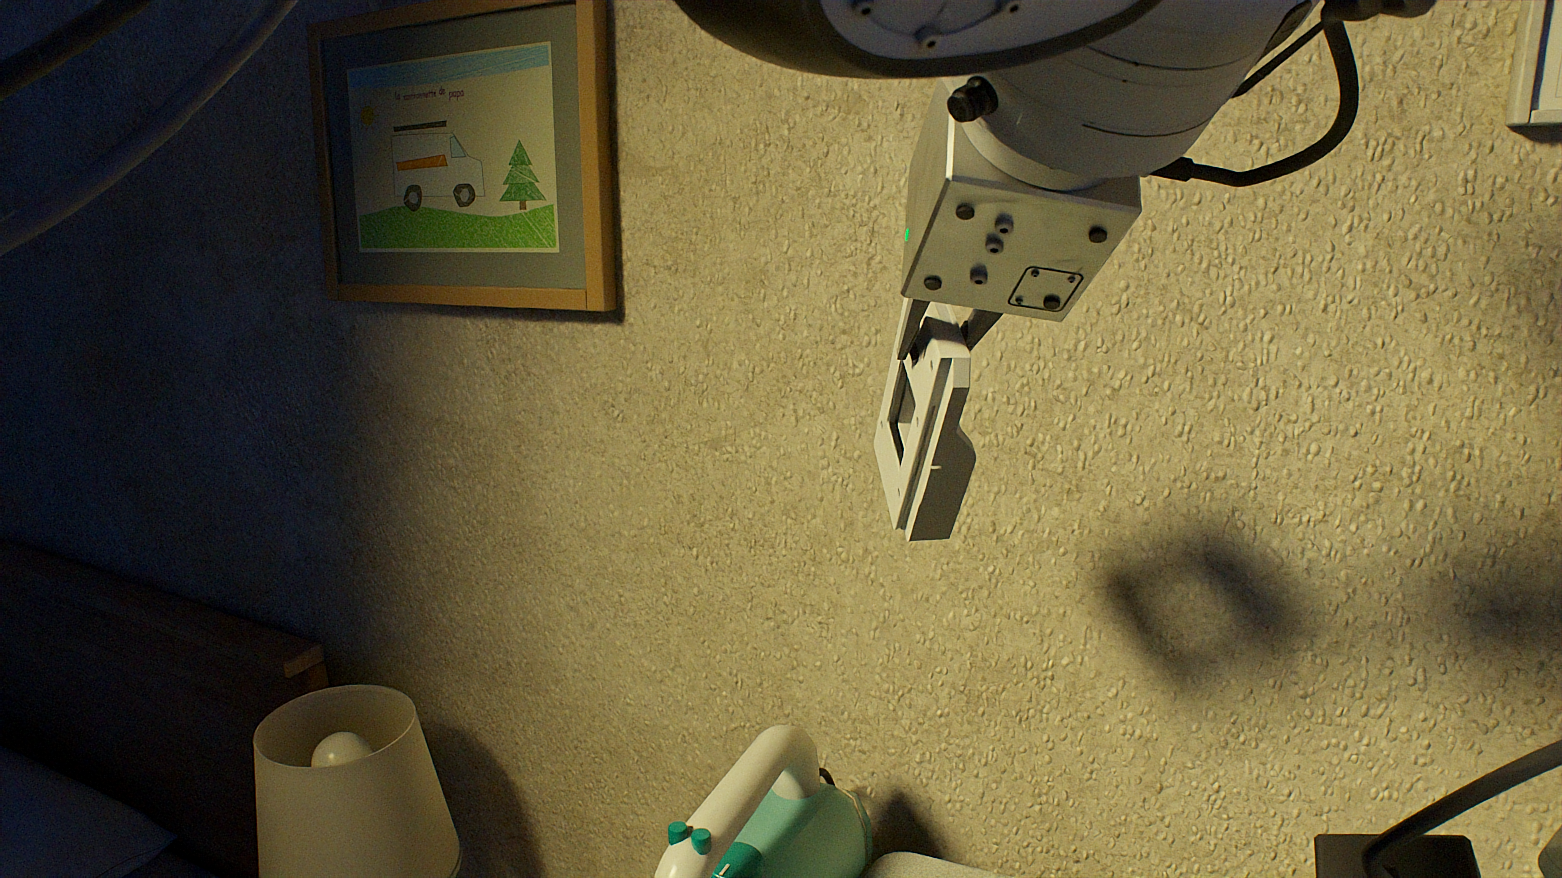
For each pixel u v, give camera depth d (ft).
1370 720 2.005
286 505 3.464
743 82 2.330
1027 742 2.383
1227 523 2.061
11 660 4.583
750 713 2.736
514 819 3.294
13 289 4.059
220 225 3.302
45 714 4.542
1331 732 2.048
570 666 3.000
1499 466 1.796
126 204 3.537
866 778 2.615
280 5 0.590
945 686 2.450
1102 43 0.715
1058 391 2.166
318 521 3.398
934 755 2.507
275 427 3.394
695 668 2.785
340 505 3.322
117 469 3.965
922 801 2.554
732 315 2.483
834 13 0.532
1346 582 1.972
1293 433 1.961
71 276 3.818
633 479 2.732
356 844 2.690
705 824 1.870
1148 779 2.263
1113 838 2.335
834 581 2.523
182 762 3.999
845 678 2.574
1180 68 0.725
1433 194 1.750
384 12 2.686
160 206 3.441
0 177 3.918
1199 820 2.227
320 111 2.878
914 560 2.412
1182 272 1.993
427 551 3.172
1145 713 2.233
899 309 2.288
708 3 0.548
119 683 4.099
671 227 2.504
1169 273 2.005
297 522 3.456
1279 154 1.858
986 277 1.099
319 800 2.648
